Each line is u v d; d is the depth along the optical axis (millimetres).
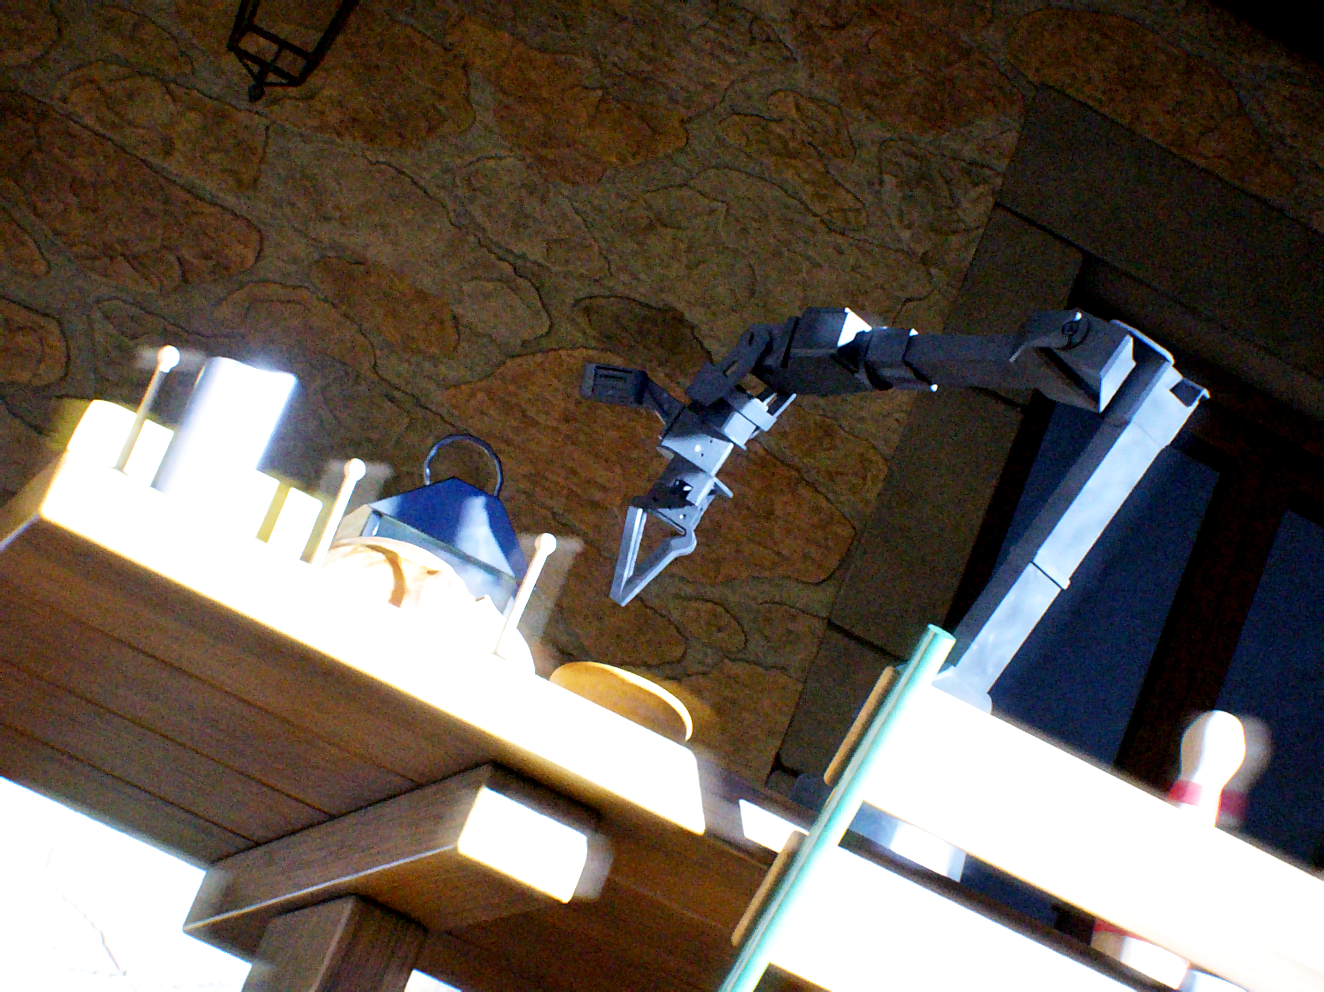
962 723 2338
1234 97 5837
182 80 5304
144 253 5242
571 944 2827
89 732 2789
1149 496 8698
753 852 2374
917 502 5553
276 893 2785
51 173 5216
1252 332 5779
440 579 2517
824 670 5463
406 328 5345
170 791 2875
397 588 2510
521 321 5402
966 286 5635
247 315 5275
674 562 5414
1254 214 5813
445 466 5327
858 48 5640
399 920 2624
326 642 2308
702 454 2935
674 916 2605
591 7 5517
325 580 2314
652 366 5455
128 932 5076
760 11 5608
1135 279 5741
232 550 2299
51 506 2268
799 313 5543
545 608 5350
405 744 2443
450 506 2935
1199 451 6255
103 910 5071
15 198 5198
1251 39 5864
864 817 2610
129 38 5287
